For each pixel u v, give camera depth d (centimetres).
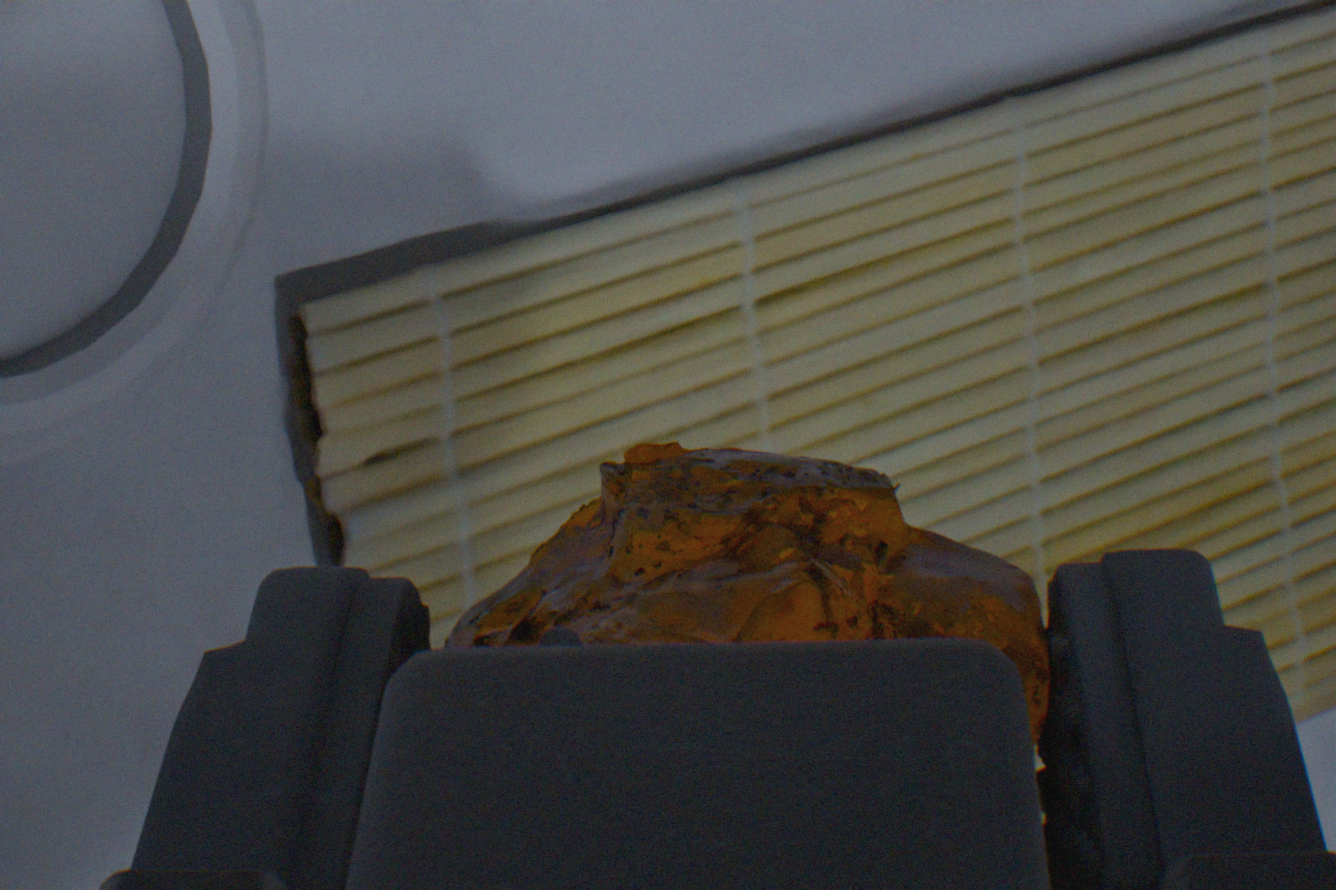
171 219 41.3
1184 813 19.5
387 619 22.6
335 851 19.9
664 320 45.8
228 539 43.5
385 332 43.3
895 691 15.9
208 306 42.2
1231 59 51.3
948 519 49.1
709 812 15.0
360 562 43.2
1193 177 51.2
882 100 48.9
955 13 49.5
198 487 43.2
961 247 48.8
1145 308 50.8
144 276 41.0
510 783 15.3
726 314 46.7
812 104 48.2
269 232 43.6
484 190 45.3
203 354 43.2
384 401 43.4
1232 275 51.8
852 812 14.9
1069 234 49.9
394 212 44.6
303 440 43.8
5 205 40.2
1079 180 49.9
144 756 43.0
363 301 43.3
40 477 42.0
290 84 43.6
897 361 48.2
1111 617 21.9
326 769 20.8
